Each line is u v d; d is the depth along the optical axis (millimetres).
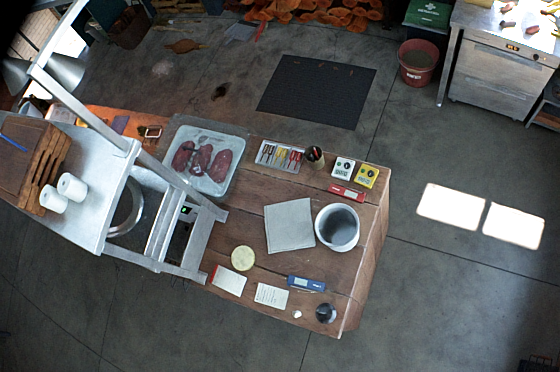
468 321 2301
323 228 1411
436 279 2354
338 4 2470
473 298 2331
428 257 2382
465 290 2341
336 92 2622
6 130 709
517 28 1728
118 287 2307
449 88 2436
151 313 2276
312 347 2258
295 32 2761
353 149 2530
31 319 2214
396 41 2738
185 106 2617
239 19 2812
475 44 1898
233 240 1475
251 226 1488
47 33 2729
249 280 1443
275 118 2581
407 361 2247
